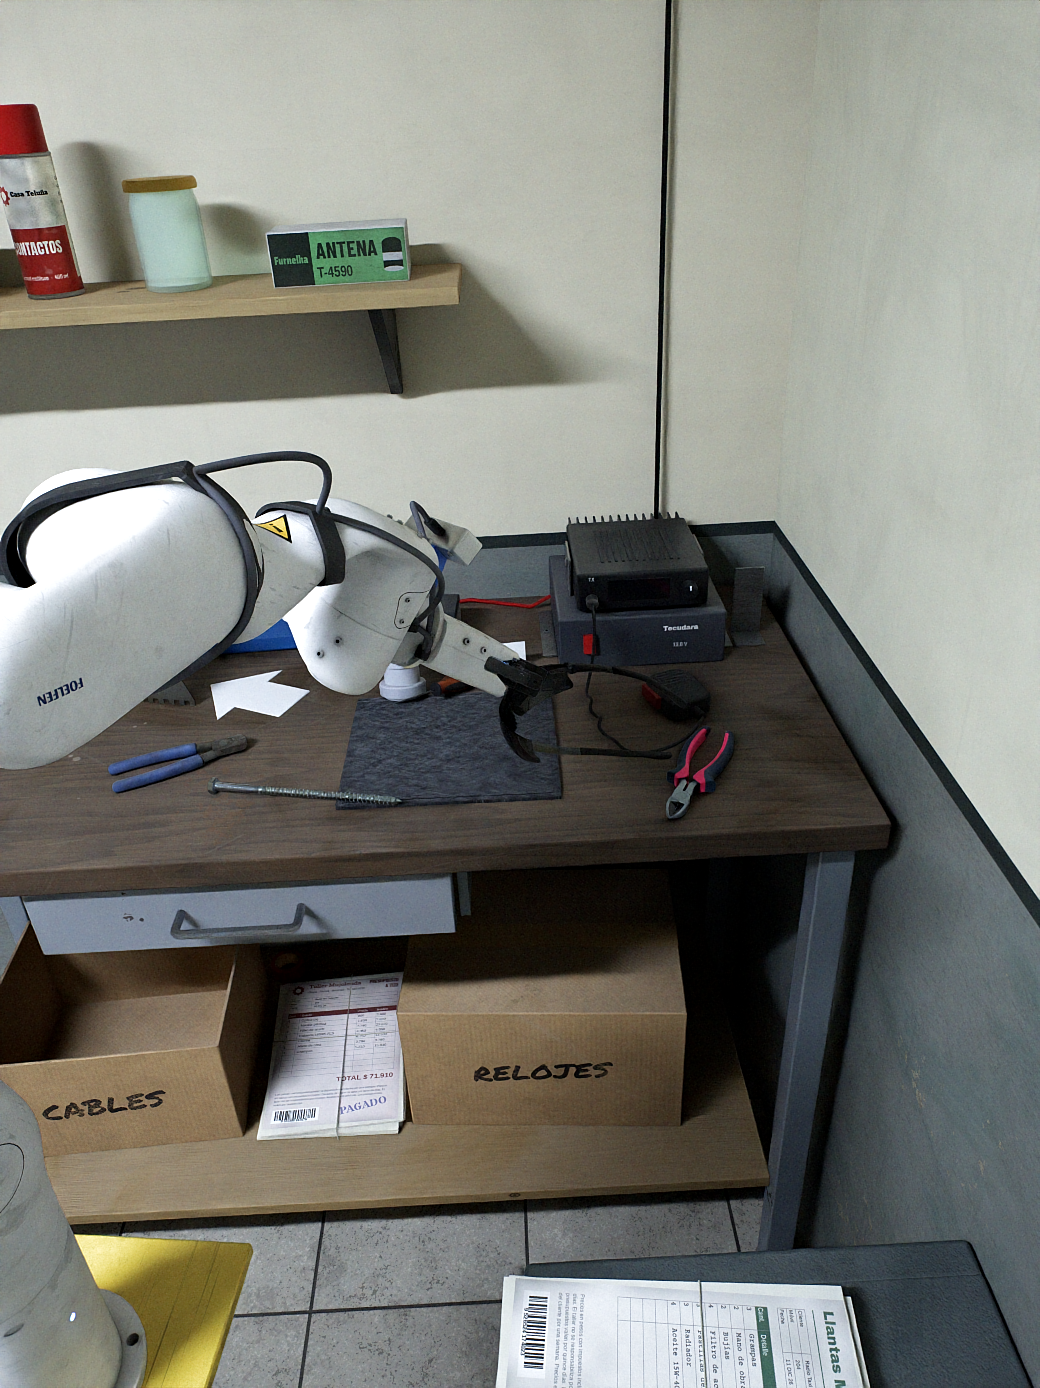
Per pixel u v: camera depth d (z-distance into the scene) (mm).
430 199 1272
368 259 1177
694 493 1479
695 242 1306
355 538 715
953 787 933
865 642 1146
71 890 1049
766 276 1330
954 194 867
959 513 891
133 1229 1645
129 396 1385
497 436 1428
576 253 1309
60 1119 1456
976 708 879
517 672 974
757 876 1738
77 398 1384
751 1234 1590
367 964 1802
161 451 1425
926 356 941
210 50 1186
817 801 1073
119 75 1196
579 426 1424
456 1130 1502
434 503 1475
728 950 1948
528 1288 894
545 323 1352
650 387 1399
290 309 1143
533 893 1589
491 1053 1425
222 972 1735
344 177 1257
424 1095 1477
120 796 1141
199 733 1250
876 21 1016
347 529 714
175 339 1349
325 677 794
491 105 1222
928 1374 847
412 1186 1428
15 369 1363
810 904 1141
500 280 1323
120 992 1739
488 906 1568
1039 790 780
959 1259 928
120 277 1308
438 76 1205
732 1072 1568
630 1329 860
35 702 457
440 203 1275
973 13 816
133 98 1208
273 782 1151
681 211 1287
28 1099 1431
